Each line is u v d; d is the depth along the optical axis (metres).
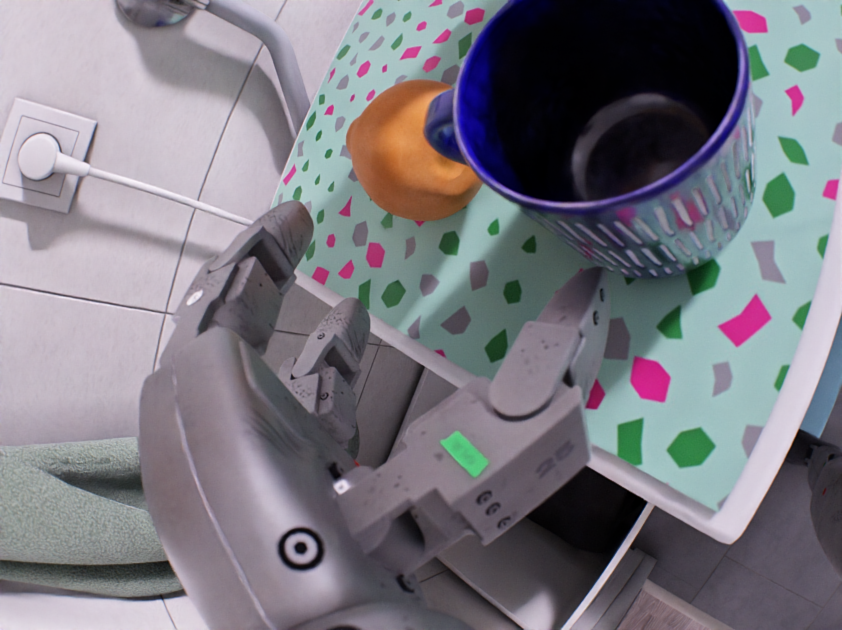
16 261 0.260
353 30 0.333
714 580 0.707
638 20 0.116
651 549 0.821
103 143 0.285
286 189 0.349
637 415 0.153
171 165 0.337
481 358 0.203
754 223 0.132
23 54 0.200
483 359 0.203
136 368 0.376
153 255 0.355
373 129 0.174
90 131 0.266
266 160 0.402
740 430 0.126
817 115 0.113
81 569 0.270
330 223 0.298
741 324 0.132
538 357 0.098
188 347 0.099
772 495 0.673
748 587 0.651
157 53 0.285
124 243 0.331
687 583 0.745
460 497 0.079
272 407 0.093
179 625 0.328
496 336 0.200
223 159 0.371
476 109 0.132
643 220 0.096
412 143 0.173
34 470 0.223
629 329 0.161
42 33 0.204
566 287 0.115
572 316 0.104
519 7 0.118
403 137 0.173
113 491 0.328
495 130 0.140
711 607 0.692
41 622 0.228
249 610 0.060
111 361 0.354
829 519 0.247
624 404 0.157
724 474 0.127
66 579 0.255
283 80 0.351
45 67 0.220
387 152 0.174
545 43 0.134
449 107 0.132
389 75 0.285
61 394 0.322
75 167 0.255
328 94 0.335
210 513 0.069
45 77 0.224
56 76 0.231
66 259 0.295
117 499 0.335
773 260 0.126
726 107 0.123
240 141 0.375
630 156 0.159
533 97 0.151
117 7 0.240
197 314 0.118
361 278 0.267
